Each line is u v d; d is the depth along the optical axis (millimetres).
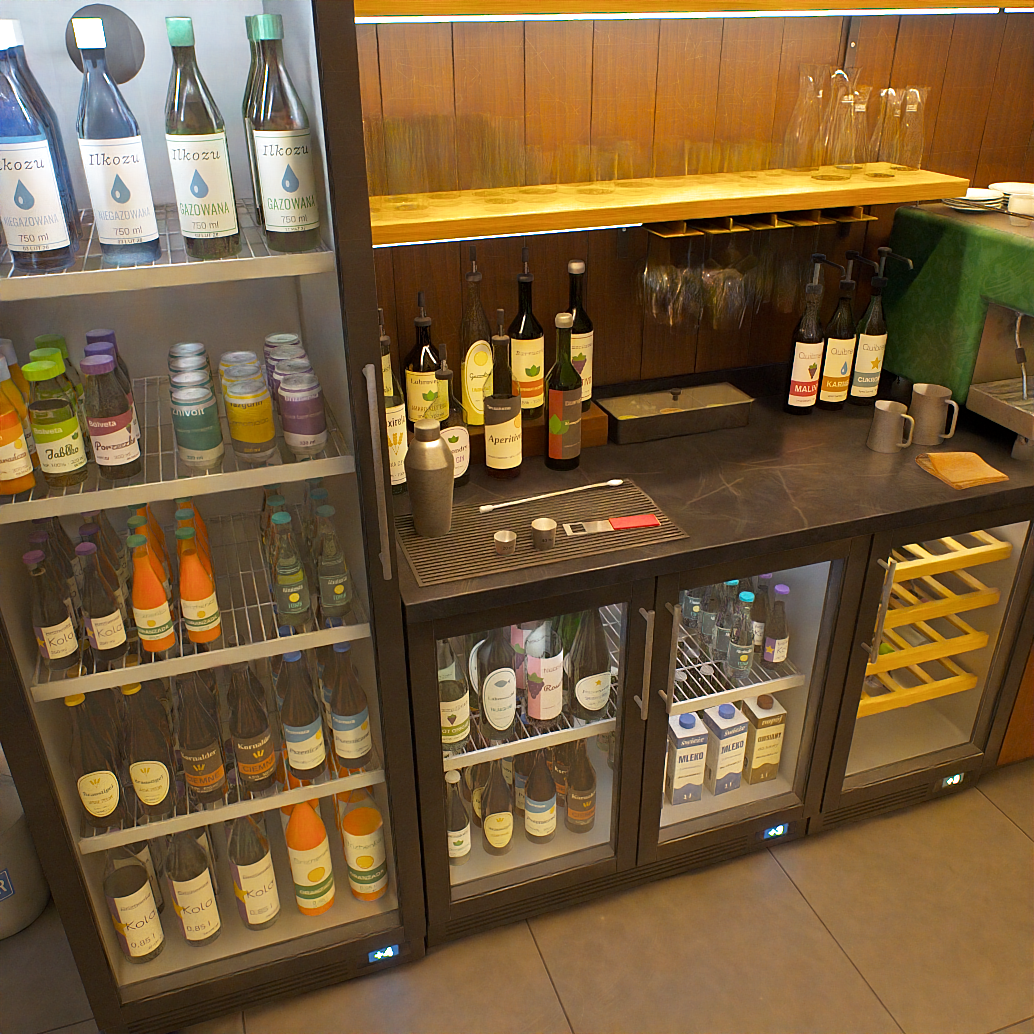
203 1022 1870
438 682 1661
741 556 1726
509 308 2026
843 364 2179
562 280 2036
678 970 1960
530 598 1614
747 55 1949
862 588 1902
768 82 1989
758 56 1957
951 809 2342
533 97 1849
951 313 2056
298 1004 1902
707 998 1904
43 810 1491
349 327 1307
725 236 2115
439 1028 1854
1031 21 2119
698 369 2247
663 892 2132
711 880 2160
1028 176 2301
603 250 2036
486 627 1637
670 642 1792
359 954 1867
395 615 1541
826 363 2191
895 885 2143
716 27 1903
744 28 1922
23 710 1404
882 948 2001
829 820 2257
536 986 1931
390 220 1623
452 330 2007
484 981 1942
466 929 2013
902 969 1957
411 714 1690
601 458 2027
